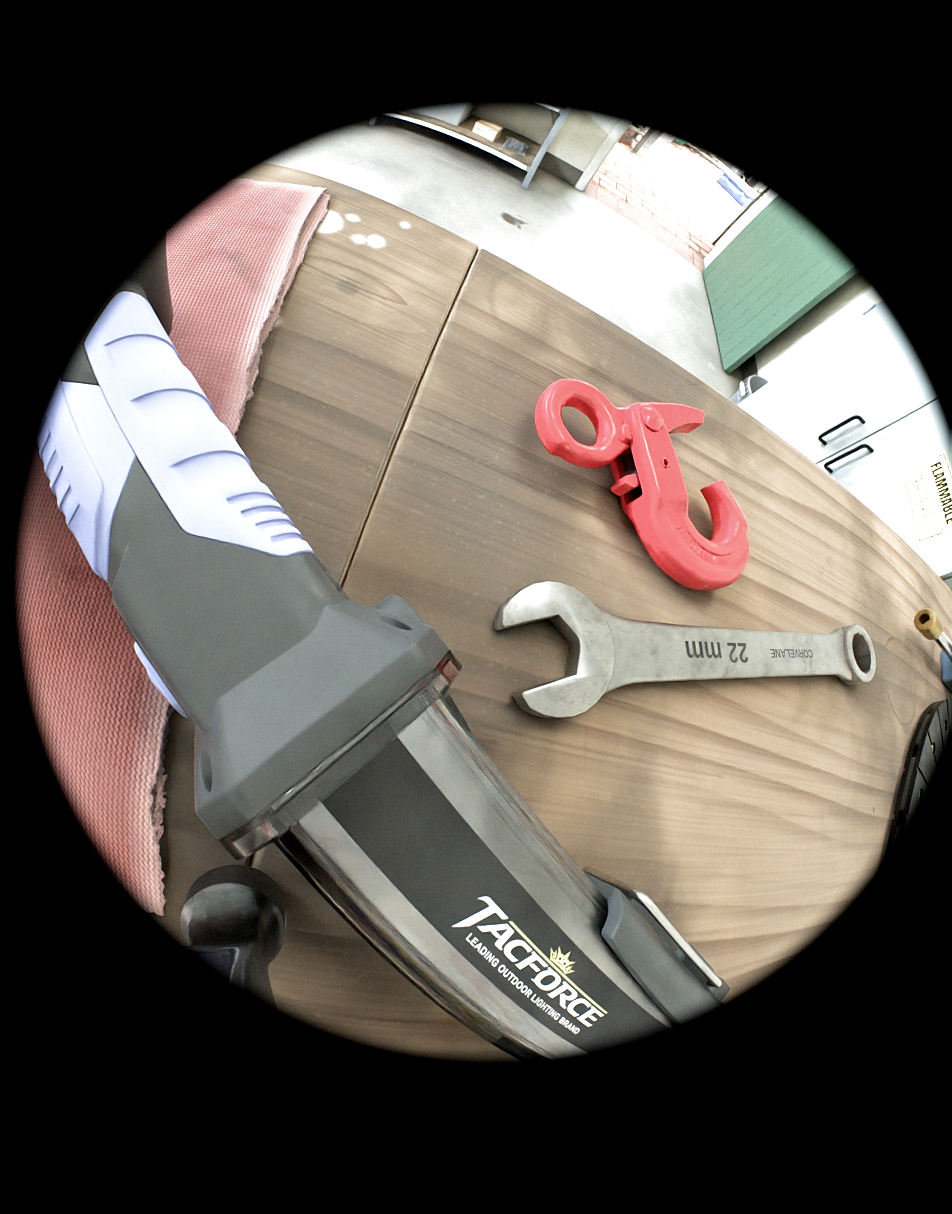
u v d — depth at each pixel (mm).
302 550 95
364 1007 99
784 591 228
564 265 1794
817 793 196
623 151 2752
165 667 73
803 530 257
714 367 2060
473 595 150
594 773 149
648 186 2620
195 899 82
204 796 70
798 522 257
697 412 206
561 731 149
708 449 236
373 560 139
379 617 95
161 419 84
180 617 76
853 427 1025
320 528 135
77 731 91
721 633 184
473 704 139
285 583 87
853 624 231
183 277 136
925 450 812
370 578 137
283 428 139
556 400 168
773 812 180
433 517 153
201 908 81
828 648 217
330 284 164
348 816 80
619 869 142
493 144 1737
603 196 2231
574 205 2039
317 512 136
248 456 132
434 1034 103
